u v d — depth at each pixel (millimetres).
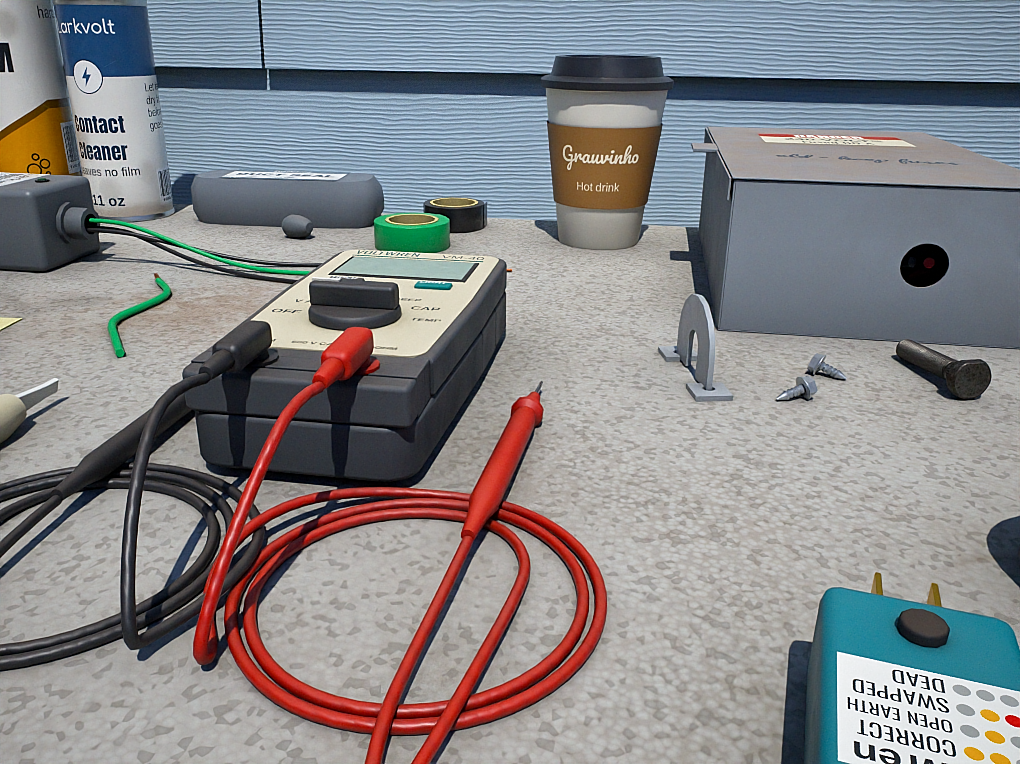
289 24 758
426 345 307
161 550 257
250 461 291
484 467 307
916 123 710
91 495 286
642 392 373
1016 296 419
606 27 716
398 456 283
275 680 204
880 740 153
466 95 763
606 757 185
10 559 252
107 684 204
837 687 166
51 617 227
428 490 284
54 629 223
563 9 717
